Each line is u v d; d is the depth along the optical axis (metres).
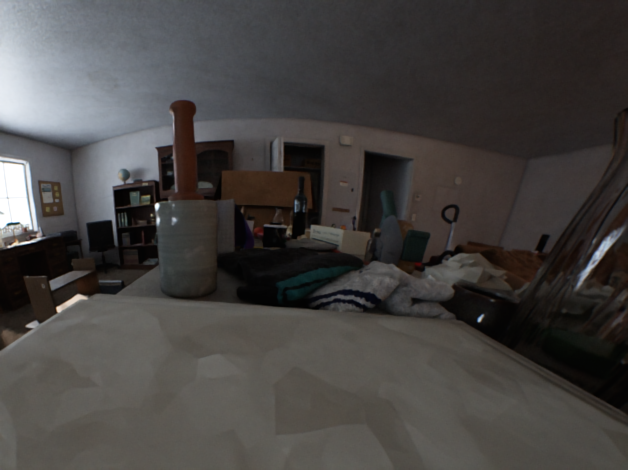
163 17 0.815
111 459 0.055
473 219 1.919
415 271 0.408
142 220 3.412
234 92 1.777
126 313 0.158
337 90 1.431
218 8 0.751
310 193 1.126
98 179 3.281
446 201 1.995
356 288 0.166
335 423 0.061
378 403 0.065
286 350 0.107
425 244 0.312
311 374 0.088
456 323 0.109
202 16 0.815
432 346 0.090
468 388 0.057
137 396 0.082
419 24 0.553
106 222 3.050
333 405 0.069
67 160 3.123
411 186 2.107
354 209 2.549
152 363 0.103
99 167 3.183
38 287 1.304
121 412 0.074
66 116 1.957
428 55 0.716
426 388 0.064
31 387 0.082
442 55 0.672
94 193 3.407
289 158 2.858
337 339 0.112
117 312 0.160
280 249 0.334
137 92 1.726
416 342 0.097
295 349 0.107
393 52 0.802
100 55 1.094
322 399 0.073
